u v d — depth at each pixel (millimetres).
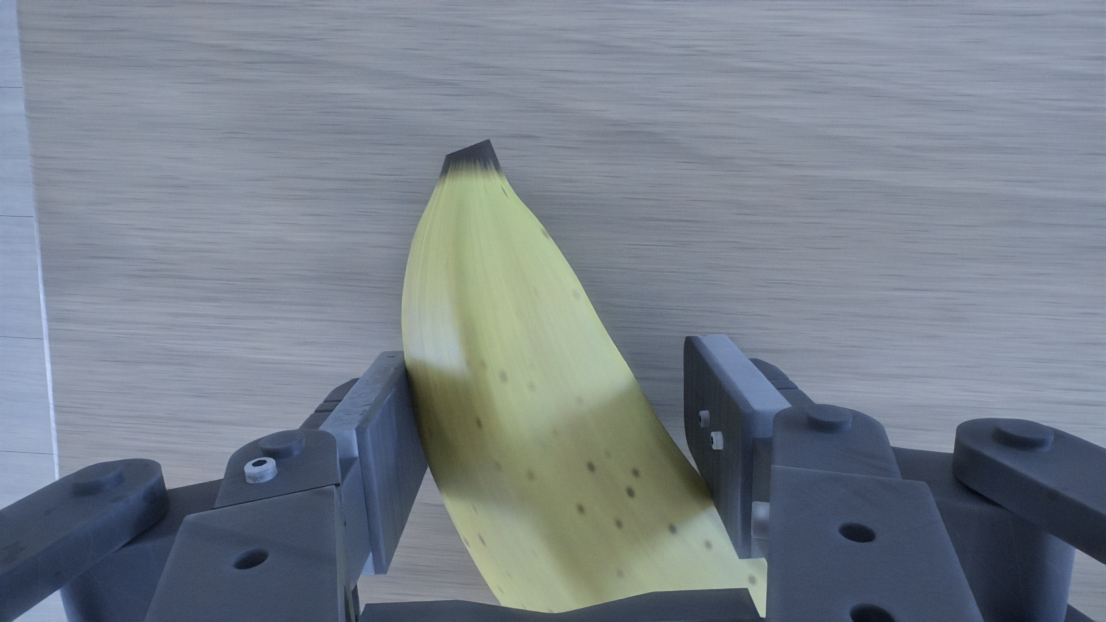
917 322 121
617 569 94
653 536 97
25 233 930
